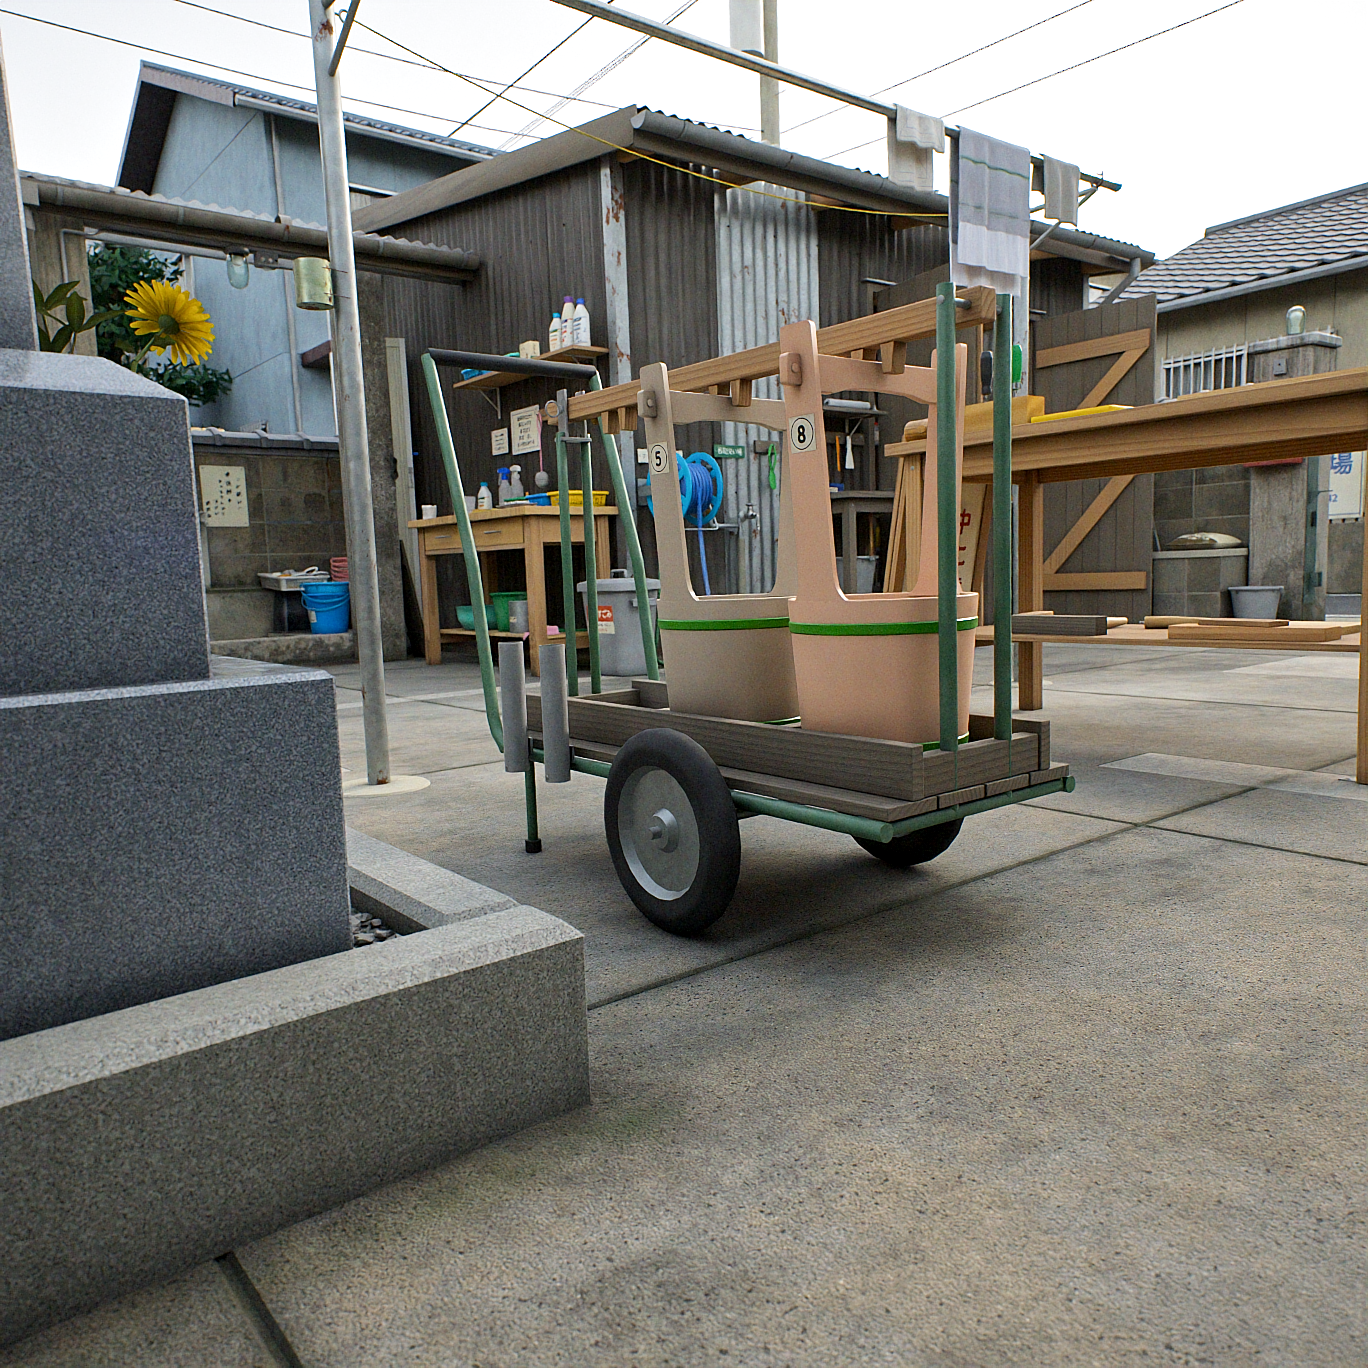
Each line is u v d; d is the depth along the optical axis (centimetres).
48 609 78.9
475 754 276.7
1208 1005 109.4
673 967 124.1
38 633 78.7
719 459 526.9
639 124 443.3
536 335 537.5
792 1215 76.6
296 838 87.4
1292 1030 103.5
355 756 280.8
